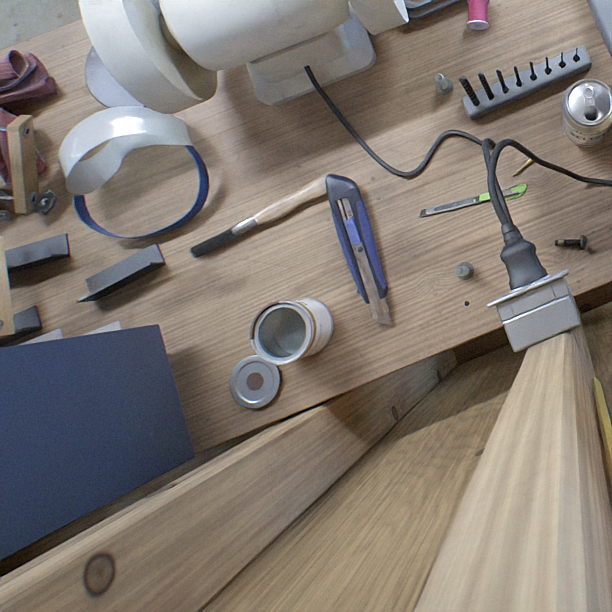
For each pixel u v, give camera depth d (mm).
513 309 493
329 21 733
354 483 713
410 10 856
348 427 845
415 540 443
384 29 756
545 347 446
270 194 840
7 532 498
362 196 836
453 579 128
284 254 826
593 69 859
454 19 876
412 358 799
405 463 708
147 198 843
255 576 515
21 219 842
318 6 708
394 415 1028
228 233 820
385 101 858
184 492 507
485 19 853
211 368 803
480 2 851
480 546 139
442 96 858
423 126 851
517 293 490
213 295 818
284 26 711
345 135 851
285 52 784
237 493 570
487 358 1483
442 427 835
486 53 867
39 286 826
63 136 860
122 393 669
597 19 844
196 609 472
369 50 856
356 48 846
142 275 820
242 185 843
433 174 839
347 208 814
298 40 745
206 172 825
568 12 874
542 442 202
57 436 574
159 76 680
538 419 236
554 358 375
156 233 821
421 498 542
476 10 848
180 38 689
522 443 211
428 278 816
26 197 807
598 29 869
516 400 292
